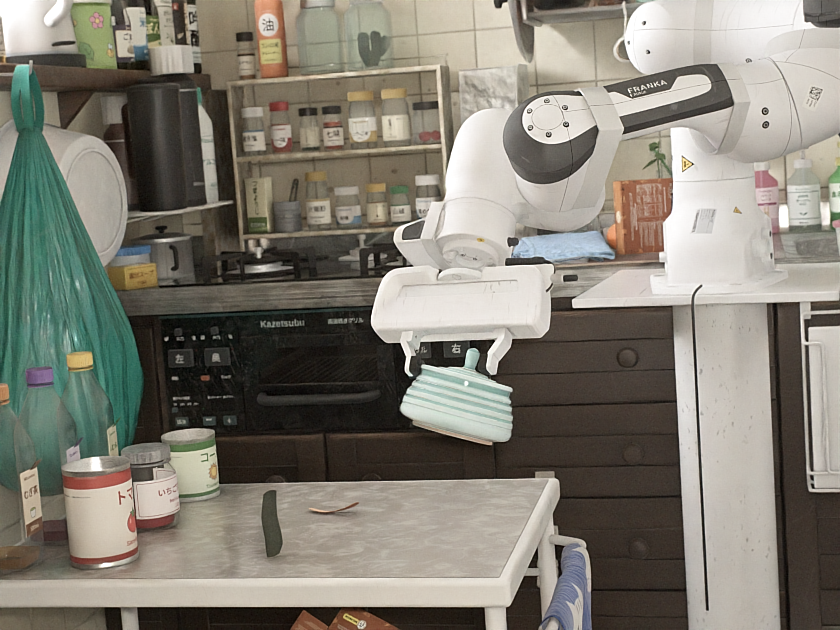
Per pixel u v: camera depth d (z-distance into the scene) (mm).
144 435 2696
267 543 1641
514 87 3011
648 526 2524
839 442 2379
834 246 2839
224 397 2650
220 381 2648
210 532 1770
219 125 3070
